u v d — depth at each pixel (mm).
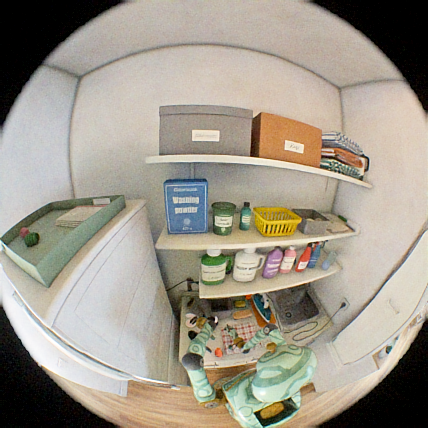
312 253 796
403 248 271
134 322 331
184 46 415
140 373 225
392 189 365
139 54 388
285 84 563
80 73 280
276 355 175
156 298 589
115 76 430
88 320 148
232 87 573
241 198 829
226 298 973
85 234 235
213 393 216
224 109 377
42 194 375
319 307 883
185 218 577
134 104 549
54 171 454
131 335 285
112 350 174
